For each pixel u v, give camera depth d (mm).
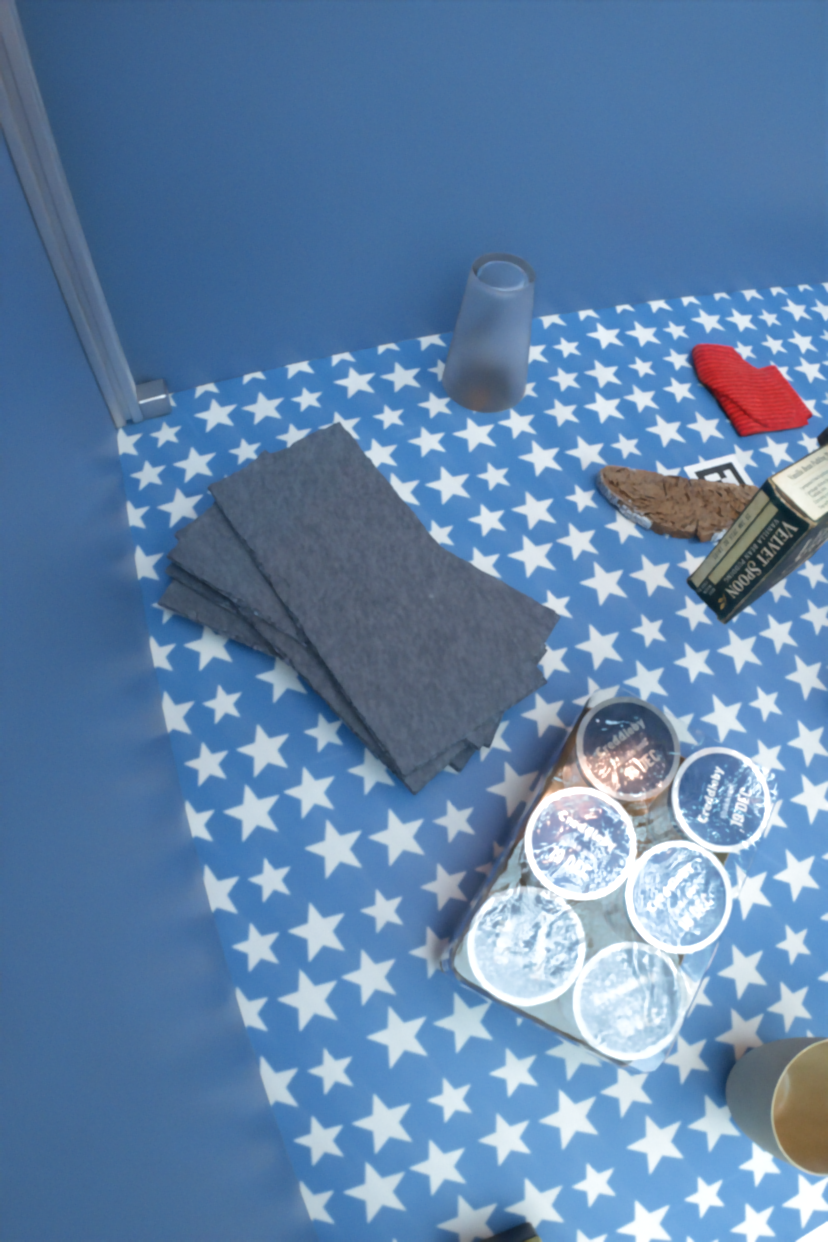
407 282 721
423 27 487
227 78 473
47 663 323
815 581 702
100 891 298
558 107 589
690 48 564
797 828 587
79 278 546
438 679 556
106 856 324
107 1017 252
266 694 601
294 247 636
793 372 839
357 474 633
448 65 523
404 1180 444
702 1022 510
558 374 792
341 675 551
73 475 473
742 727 625
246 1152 355
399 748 529
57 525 402
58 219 498
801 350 860
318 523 608
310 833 553
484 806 576
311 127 535
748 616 676
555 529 699
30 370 409
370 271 693
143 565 643
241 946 510
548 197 680
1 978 184
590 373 798
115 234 553
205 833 545
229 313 675
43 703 302
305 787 569
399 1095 472
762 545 359
